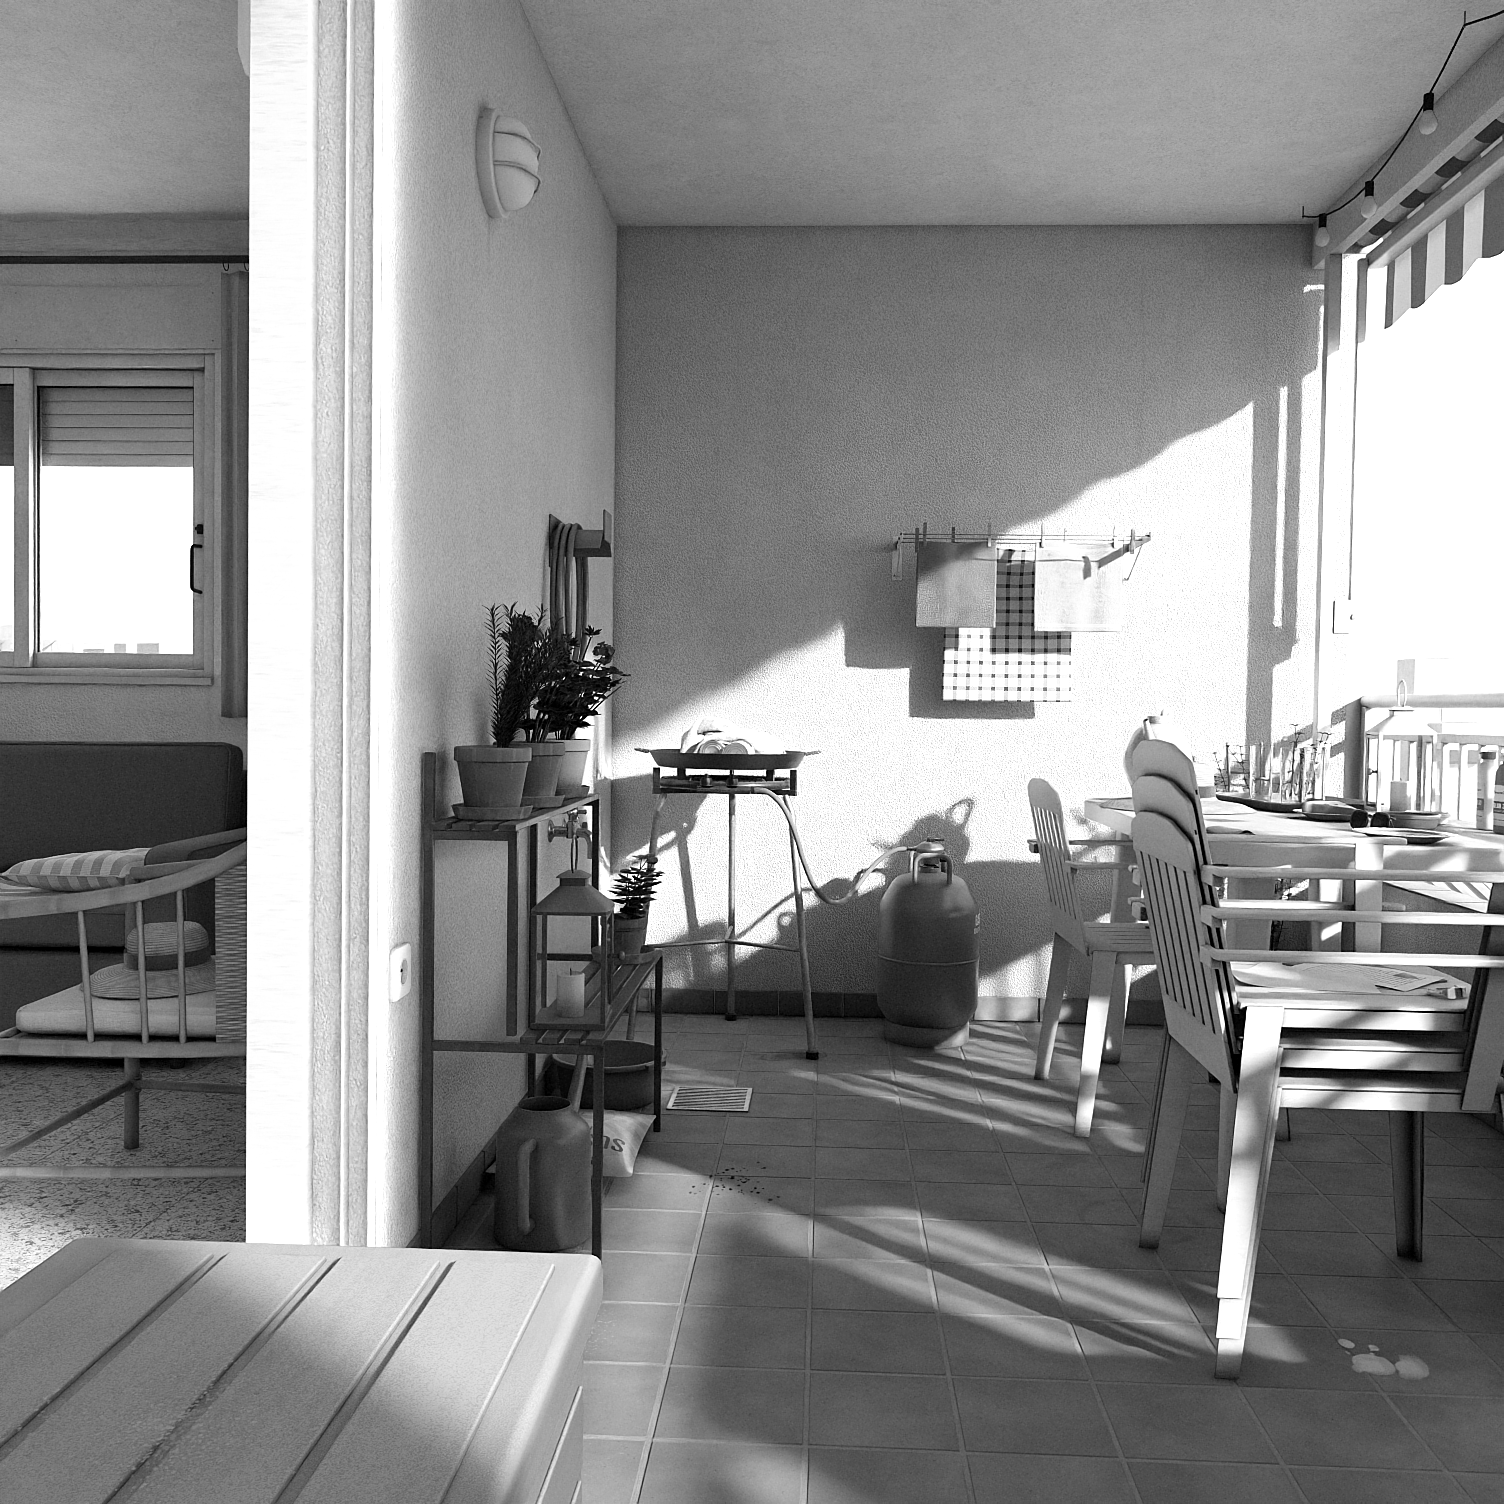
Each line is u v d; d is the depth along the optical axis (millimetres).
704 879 4400
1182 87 3334
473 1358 889
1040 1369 2058
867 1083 3619
